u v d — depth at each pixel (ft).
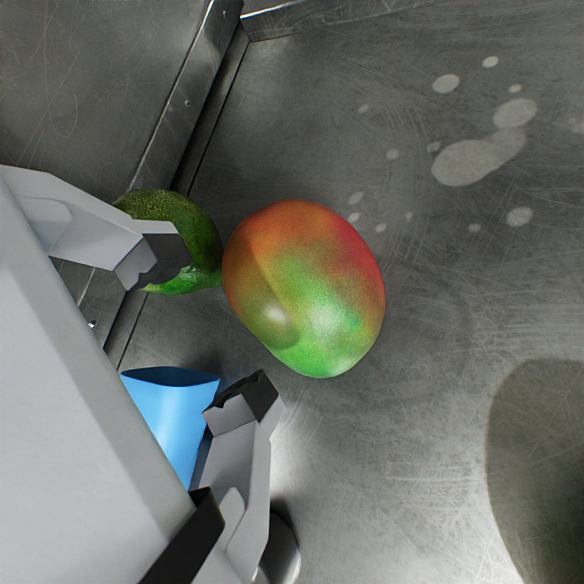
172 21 0.923
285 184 0.865
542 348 0.526
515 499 0.484
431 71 0.780
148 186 0.964
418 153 0.728
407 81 0.801
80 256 0.247
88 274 0.858
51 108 0.692
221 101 1.099
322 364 0.493
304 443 0.638
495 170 0.645
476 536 0.490
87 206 0.214
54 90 0.690
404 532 0.528
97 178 0.821
